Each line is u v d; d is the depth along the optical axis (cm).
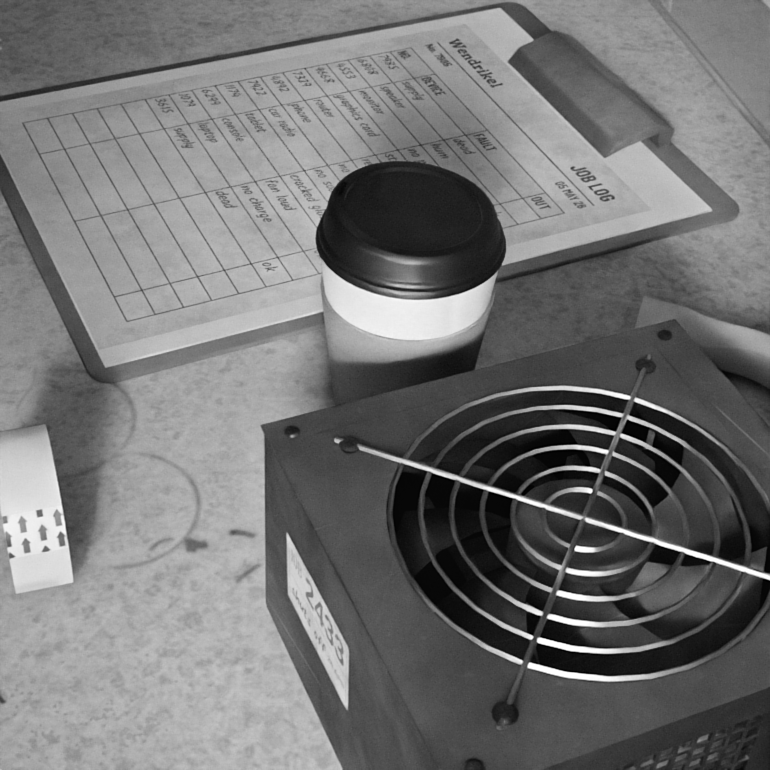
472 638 39.2
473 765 36.1
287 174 69.3
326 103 74.2
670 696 38.2
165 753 46.0
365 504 42.7
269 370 59.6
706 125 75.4
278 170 69.5
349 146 71.4
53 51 77.4
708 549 44.1
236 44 78.9
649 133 72.0
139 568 51.5
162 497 54.1
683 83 78.4
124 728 46.5
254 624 50.0
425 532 41.9
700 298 64.6
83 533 52.6
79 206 66.6
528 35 80.6
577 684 38.3
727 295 64.9
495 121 73.8
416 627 39.4
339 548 41.3
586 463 52.9
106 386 58.4
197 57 77.7
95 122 71.8
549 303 63.8
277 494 44.9
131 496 54.1
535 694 38.0
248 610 50.4
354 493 43.0
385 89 75.5
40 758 45.7
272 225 66.3
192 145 70.7
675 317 59.7
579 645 40.9
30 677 47.9
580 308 63.7
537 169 70.8
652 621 41.9
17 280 63.1
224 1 82.4
